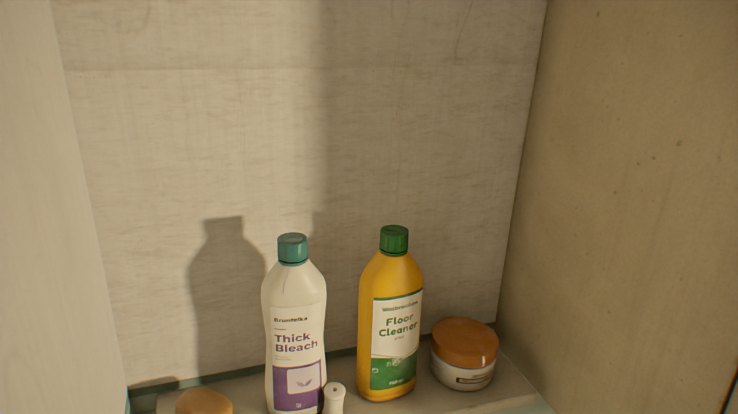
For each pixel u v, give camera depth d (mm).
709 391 500
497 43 668
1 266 317
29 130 400
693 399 518
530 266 753
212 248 659
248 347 736
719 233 474
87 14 520
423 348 817
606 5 572
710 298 489
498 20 656
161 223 627
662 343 547
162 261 646
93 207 596
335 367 771
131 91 560
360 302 661
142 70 555
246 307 709
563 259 683
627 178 568
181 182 614
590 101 609
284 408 662
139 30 540
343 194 685
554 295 708
